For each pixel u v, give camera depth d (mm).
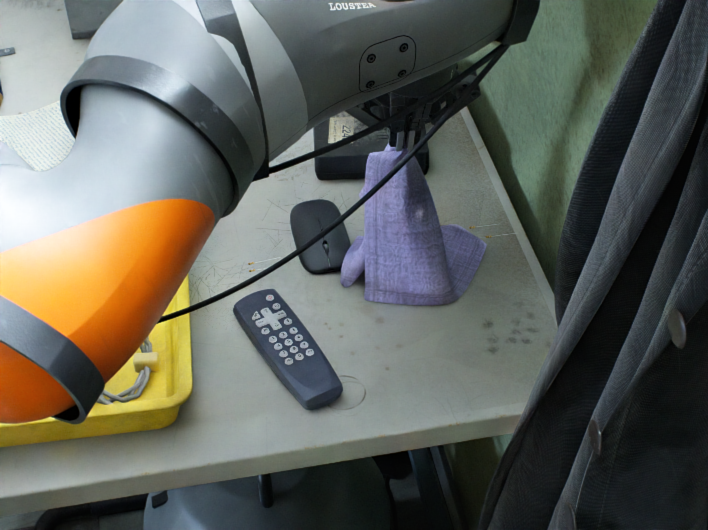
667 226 564
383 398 1045
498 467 730
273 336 1075
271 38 669
